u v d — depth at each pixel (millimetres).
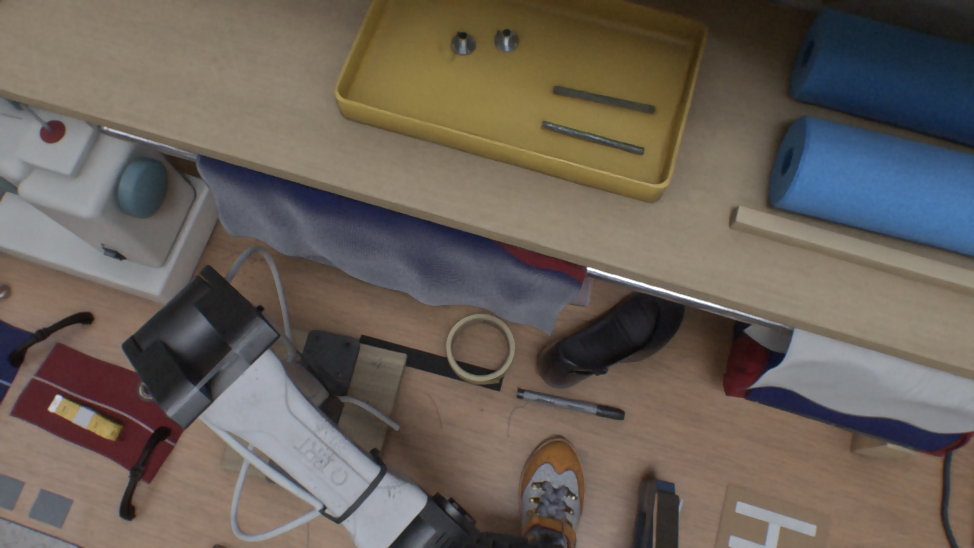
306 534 890
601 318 970
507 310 634
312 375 775
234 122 523
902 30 473
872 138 447
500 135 513
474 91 524
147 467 915
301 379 724
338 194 523
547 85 525
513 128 515
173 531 892
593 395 939
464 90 525
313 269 996
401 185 506
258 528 892
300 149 516
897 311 475
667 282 485
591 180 491
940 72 461
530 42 537
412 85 526
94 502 904
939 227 446
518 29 540
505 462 914
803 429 922
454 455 917
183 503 902
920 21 530
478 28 541
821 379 564
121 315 978
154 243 878
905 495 896
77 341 968
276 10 553
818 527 884
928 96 468
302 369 768
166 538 890
